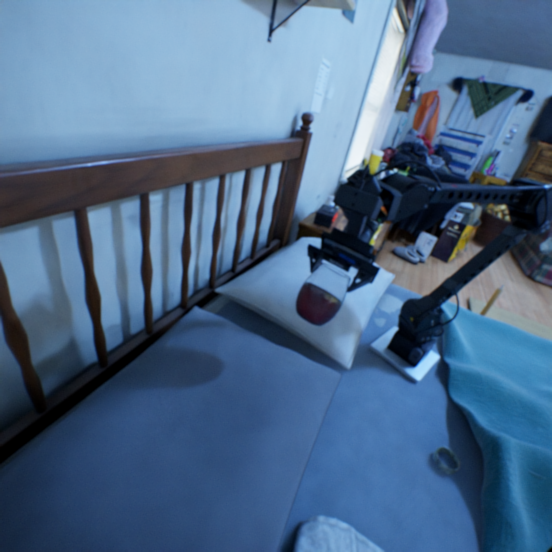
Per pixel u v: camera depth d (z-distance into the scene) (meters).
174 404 0.506
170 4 0.572
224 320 0.750
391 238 3.262
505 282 2.815
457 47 4.420
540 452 0.622
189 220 0.795
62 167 0.450
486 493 0.573
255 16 0.802
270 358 0.637
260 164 1.010
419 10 2.019
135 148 0.630
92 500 0.371
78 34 0.456
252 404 0.528
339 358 0.782
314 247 0.571
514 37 3.429
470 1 2.762
